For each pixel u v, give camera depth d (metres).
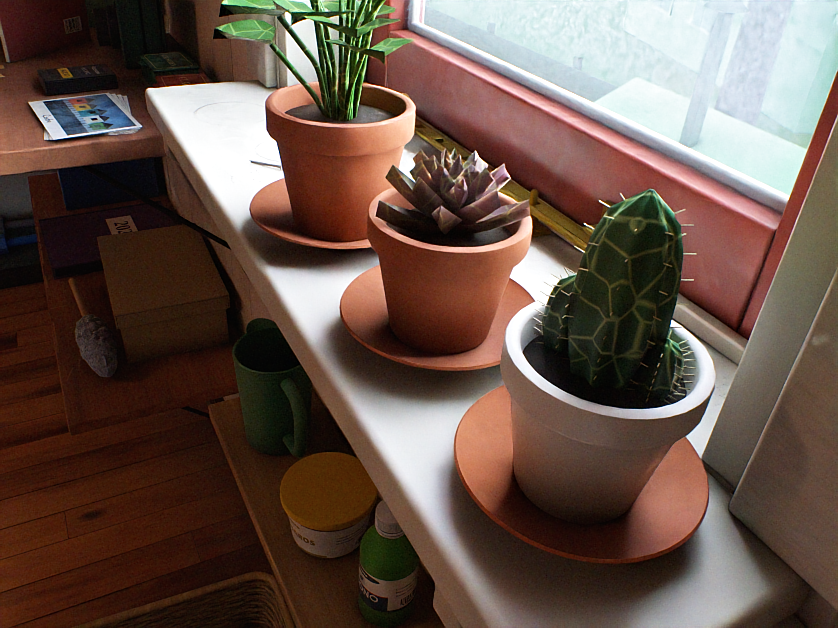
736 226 0.387
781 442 0.269
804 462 0.261
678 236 0.233
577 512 0.280
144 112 0.894
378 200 0.364
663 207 0.231
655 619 0.257
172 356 1.192
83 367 1.152
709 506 0.304
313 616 0.636
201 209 1.340
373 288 0.411
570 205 0.510
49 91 0.924
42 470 1.535
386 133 0.423
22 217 2.278
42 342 1.911
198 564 1.366
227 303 1.180
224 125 0.659
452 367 0.345
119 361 1.171
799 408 0.258
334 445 0.818
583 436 0.243
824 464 0.254
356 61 0.419
